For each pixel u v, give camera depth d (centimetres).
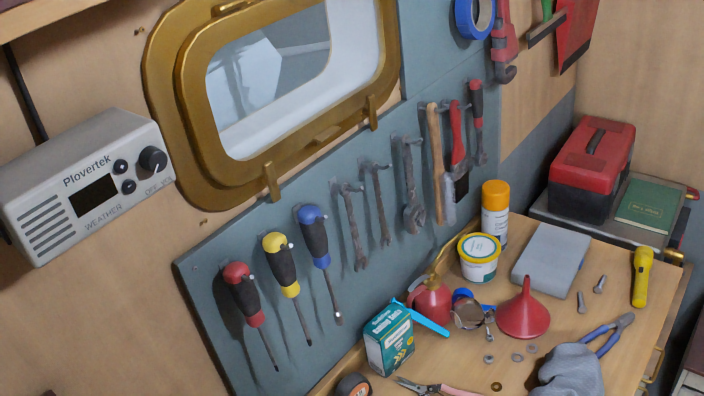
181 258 64.0
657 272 114.3
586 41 151.3
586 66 165.9
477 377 99.5
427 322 106.3
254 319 70.3
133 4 50.7
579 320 107.0
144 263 60.7
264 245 70.8
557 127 167.5
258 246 73.3
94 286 56.1
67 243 42.1
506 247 128.2
